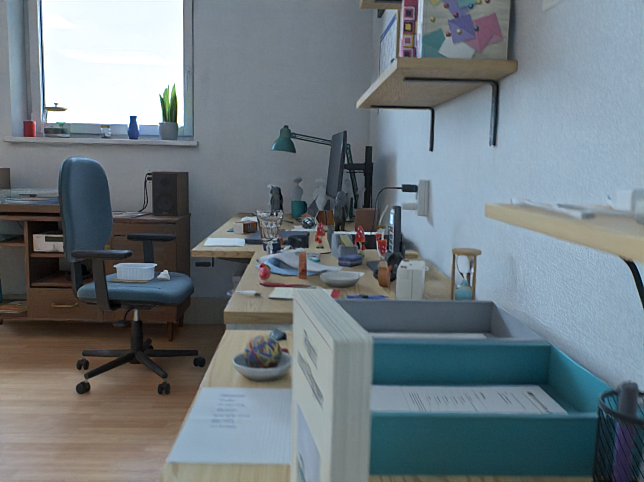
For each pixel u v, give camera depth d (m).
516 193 1.148
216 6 3.578
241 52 3.616
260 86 3.644
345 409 0.366
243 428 0.710
